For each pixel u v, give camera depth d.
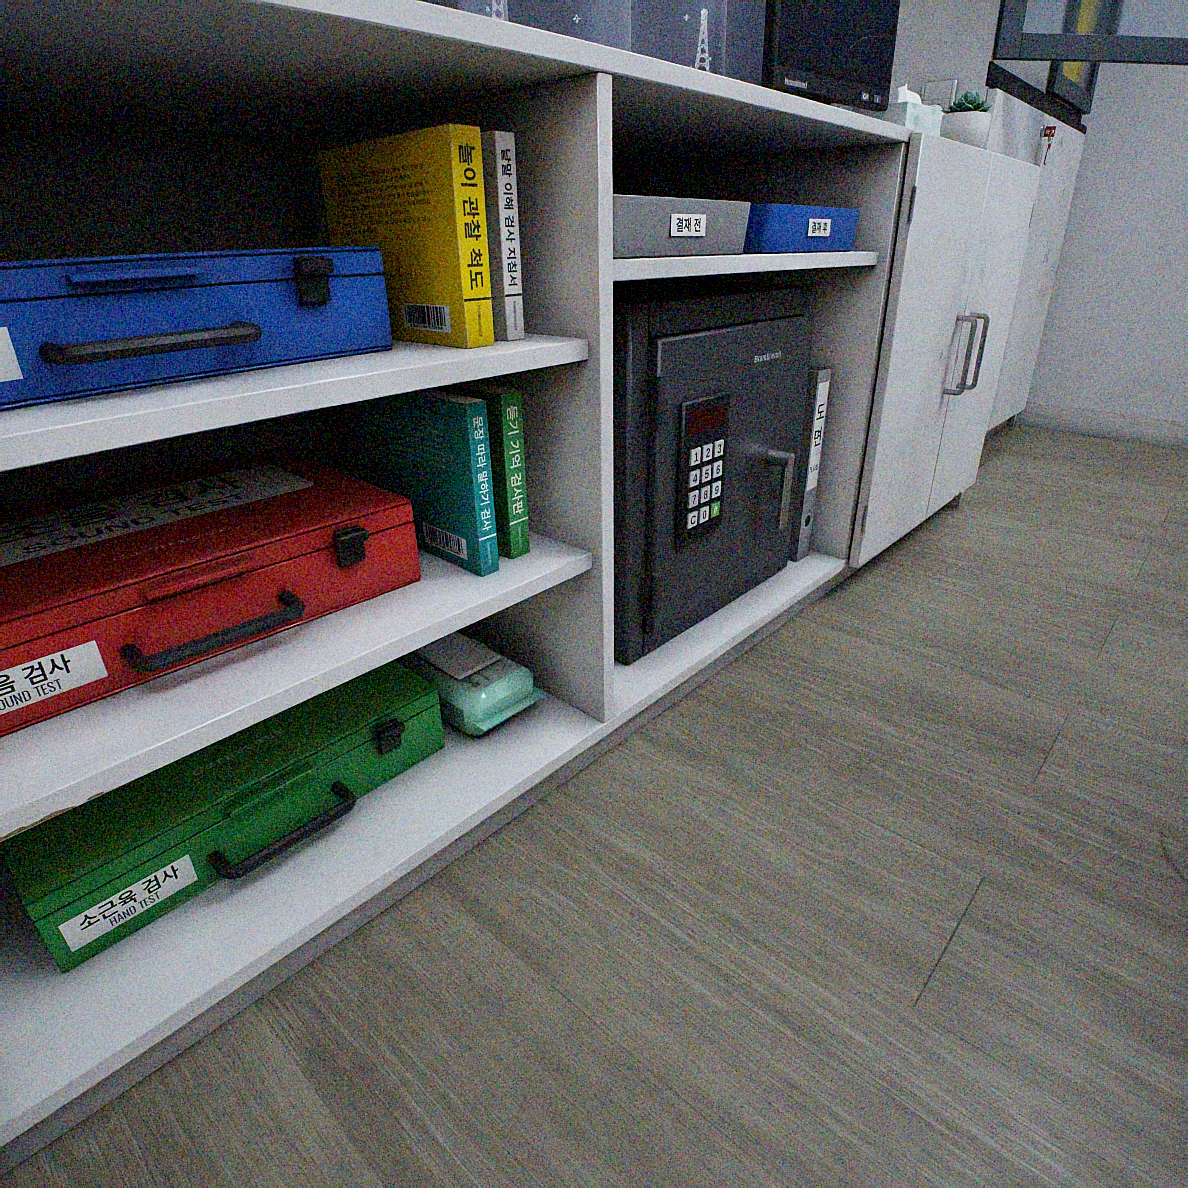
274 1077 0.544
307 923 0.583
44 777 0.434
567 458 0.716
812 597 1.245
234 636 0.529
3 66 0.450
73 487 0.793
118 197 0.742
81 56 0.442
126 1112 0.518
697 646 0.975
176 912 0.592
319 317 0.547
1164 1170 0.470
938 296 1.143
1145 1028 0.562
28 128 0.670
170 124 0.703
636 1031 0.577
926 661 1.076
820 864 0.731
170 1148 0.497
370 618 0.617
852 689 1.013
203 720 0.486
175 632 0.533
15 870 0.528
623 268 0.650
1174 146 1.909
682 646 0.976
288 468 0.744
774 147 1.014
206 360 0.494
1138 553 1.428
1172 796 0.802
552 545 0.757
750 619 1.042
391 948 0.649
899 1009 0.587
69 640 0.482
